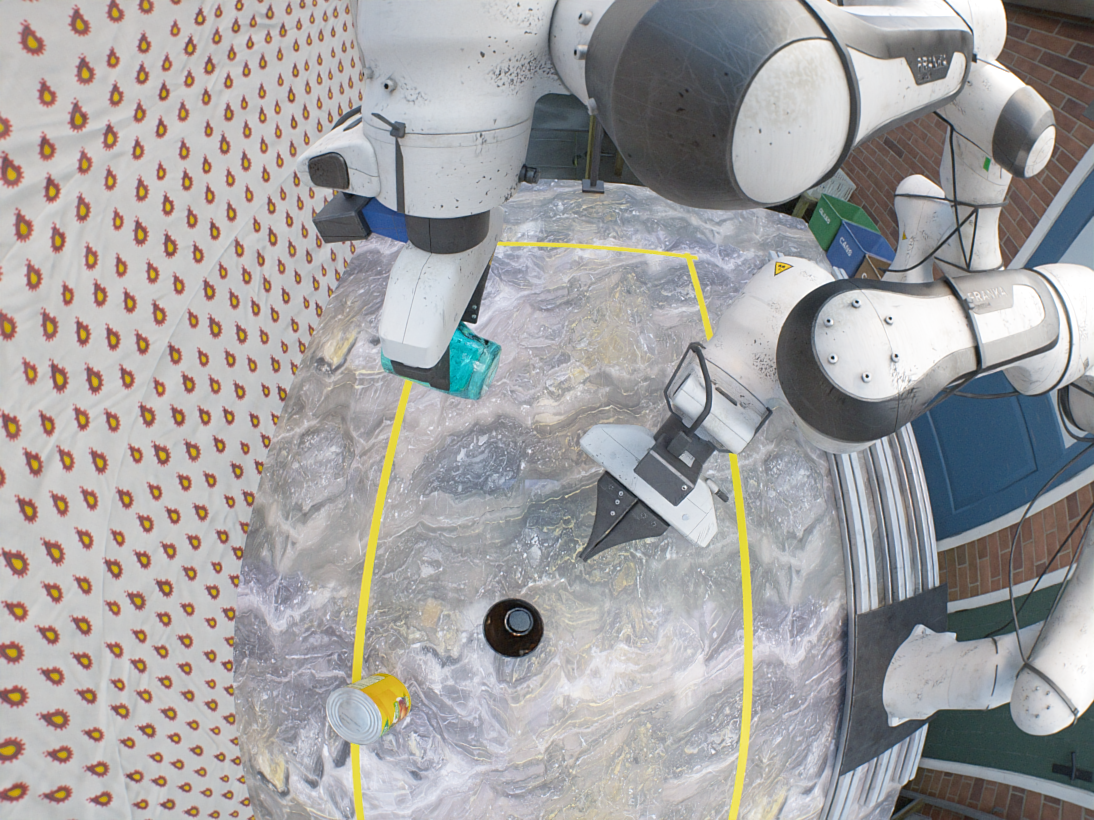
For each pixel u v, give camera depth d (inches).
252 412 19.44
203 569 13.97
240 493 18.15
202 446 14.97
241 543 17.77
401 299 7.81
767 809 11.14
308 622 16.47
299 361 24.36
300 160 5.53
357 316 26.46
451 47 3.47
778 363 7.92
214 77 7.91
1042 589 14.70
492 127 5.04
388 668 15.83
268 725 12.77
